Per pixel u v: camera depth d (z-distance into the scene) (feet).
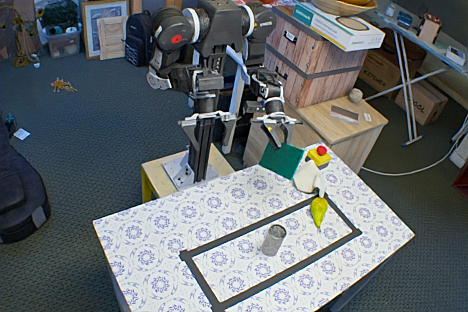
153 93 8.862
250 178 3.948
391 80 10.545
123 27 9.603
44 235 5.363
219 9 3.042
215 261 3.101
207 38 3.184
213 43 3.258
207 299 2.810
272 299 2.903
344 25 4.326
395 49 9.995
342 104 5.672
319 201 3.602
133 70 9.542
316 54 4.691
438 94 9.986
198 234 3.286
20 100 7.818
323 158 4.142
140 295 2.726
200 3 3.198
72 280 4.906
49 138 7.051
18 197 5.090
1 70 8.658
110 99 8.397
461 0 8.345
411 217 7.110
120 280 2.789
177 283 2.874
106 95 8.493
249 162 7.044
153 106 8.458
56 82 8.304
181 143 7.645
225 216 3.499
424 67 12.996
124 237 3.111
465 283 5.930
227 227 3.403
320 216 3.564
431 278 5.960
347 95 5.919
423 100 9.808
